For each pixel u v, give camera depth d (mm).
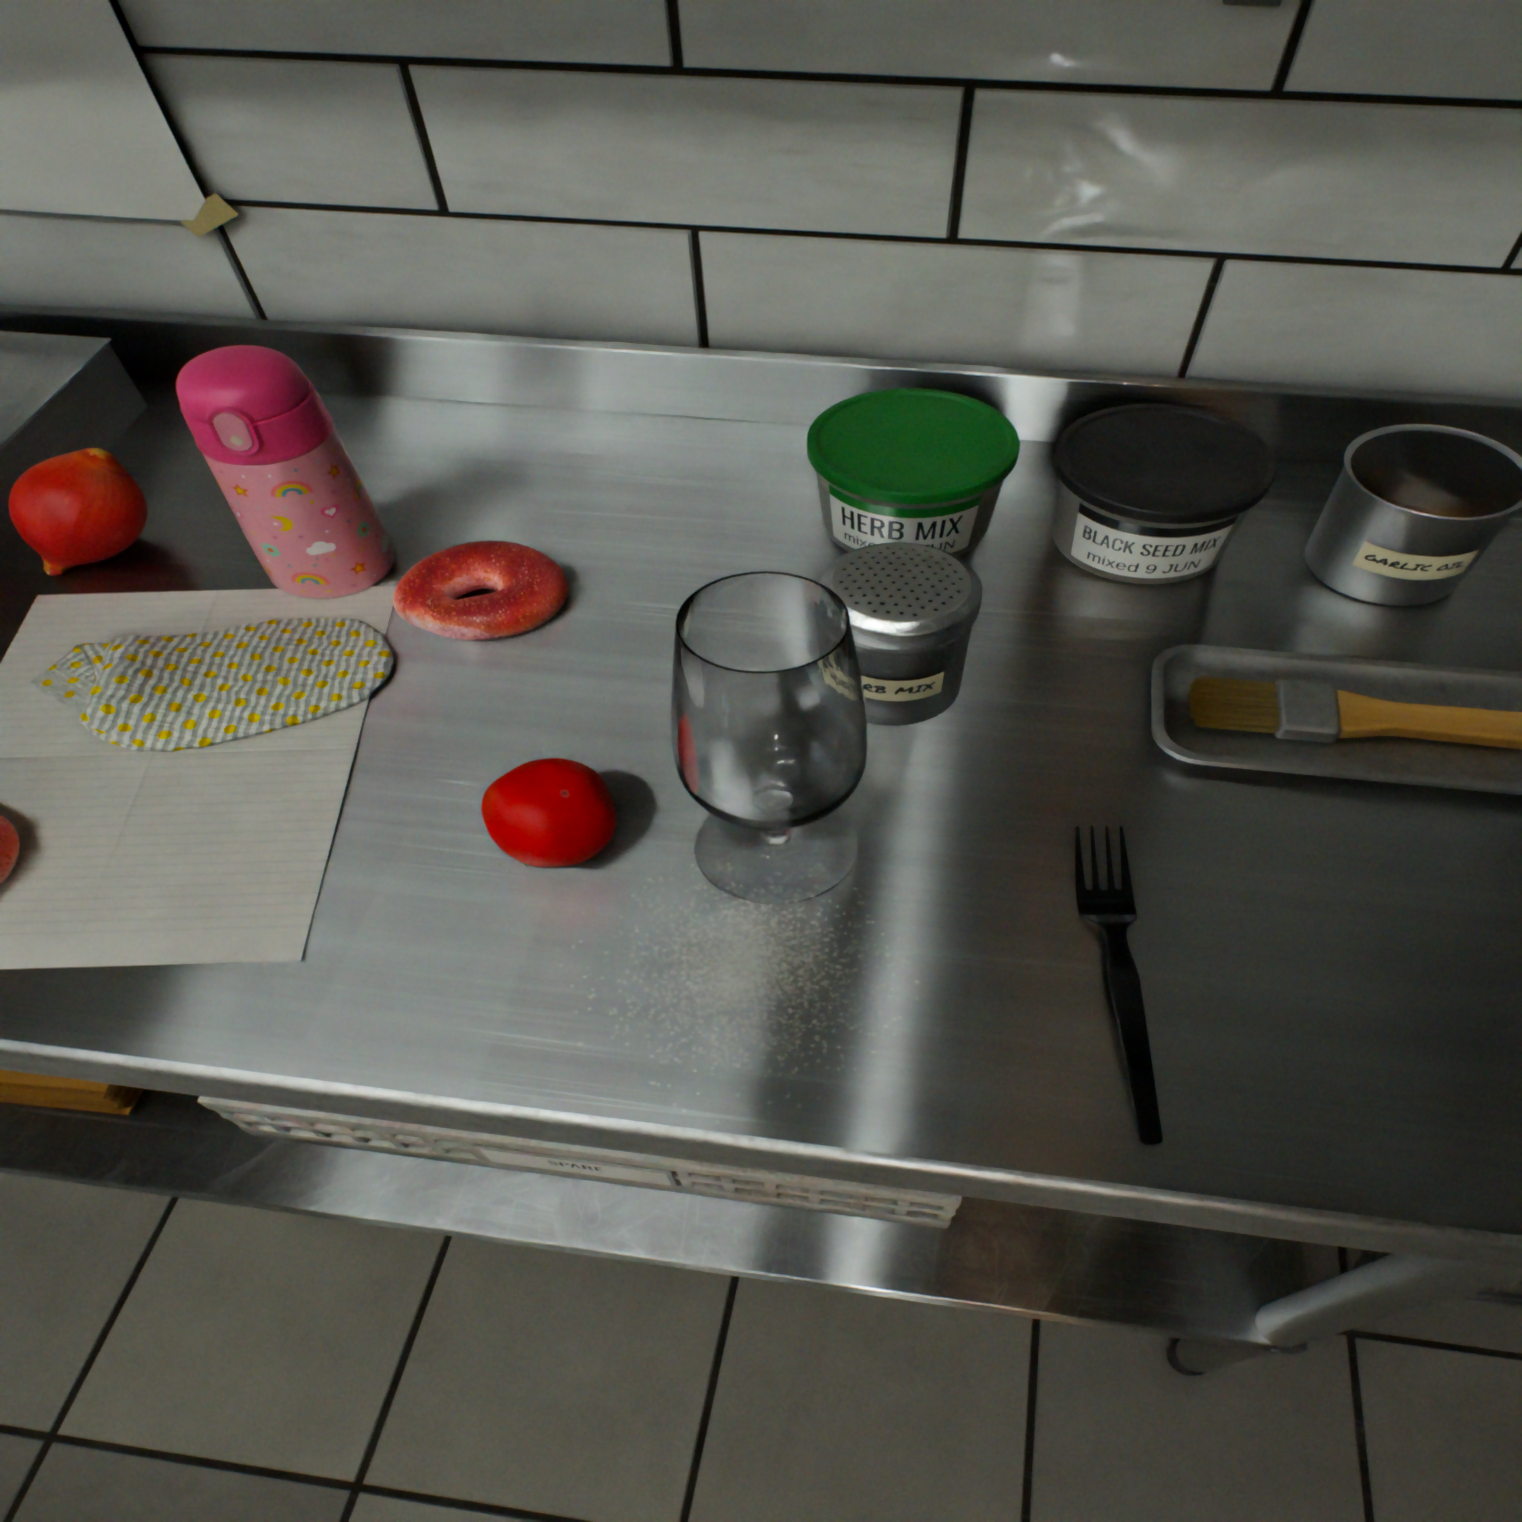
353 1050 548
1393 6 594
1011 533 778
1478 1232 489
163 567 767
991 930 584
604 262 783
